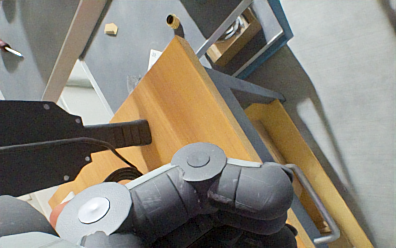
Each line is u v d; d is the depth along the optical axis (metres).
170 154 0.309
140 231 0.074
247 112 0.870
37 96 0.503
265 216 0.078
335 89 0.886
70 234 0.066
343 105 0.884
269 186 0.075
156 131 0.313
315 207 0.815
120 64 0.809
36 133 0.192
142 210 0.074
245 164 0.084
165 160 0.317
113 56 0.819
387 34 0.767
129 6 0.722
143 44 0.728
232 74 0.934
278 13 0.599
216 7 0.568
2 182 0.171
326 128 0.936
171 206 0.077
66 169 0.213
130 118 0.336
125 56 0.785
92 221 0.068
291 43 0.931
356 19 0.801
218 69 0.963
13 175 0.177
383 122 0.829
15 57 0.516
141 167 0.350
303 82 0.942
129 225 0.071
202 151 0.090
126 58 0.785
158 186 0.078
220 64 0.908
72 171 0.218
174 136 0.297
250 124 0.351
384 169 0.861
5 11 0.489
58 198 0.555
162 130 0.306
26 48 0.477
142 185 0.079
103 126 0.254
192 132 0.279
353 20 0.807
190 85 0.264
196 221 0.105
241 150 0.248
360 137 0.879
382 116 0.827
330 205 0.785
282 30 0.757
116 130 0.268
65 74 0.424
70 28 0.345
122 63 0.802
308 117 0.963
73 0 0.355
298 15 0.894
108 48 0.823
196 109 0.267
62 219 0.071
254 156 0.255
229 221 0.107
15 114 0.180
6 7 0.482
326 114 0.924
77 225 0.069
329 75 0.886
